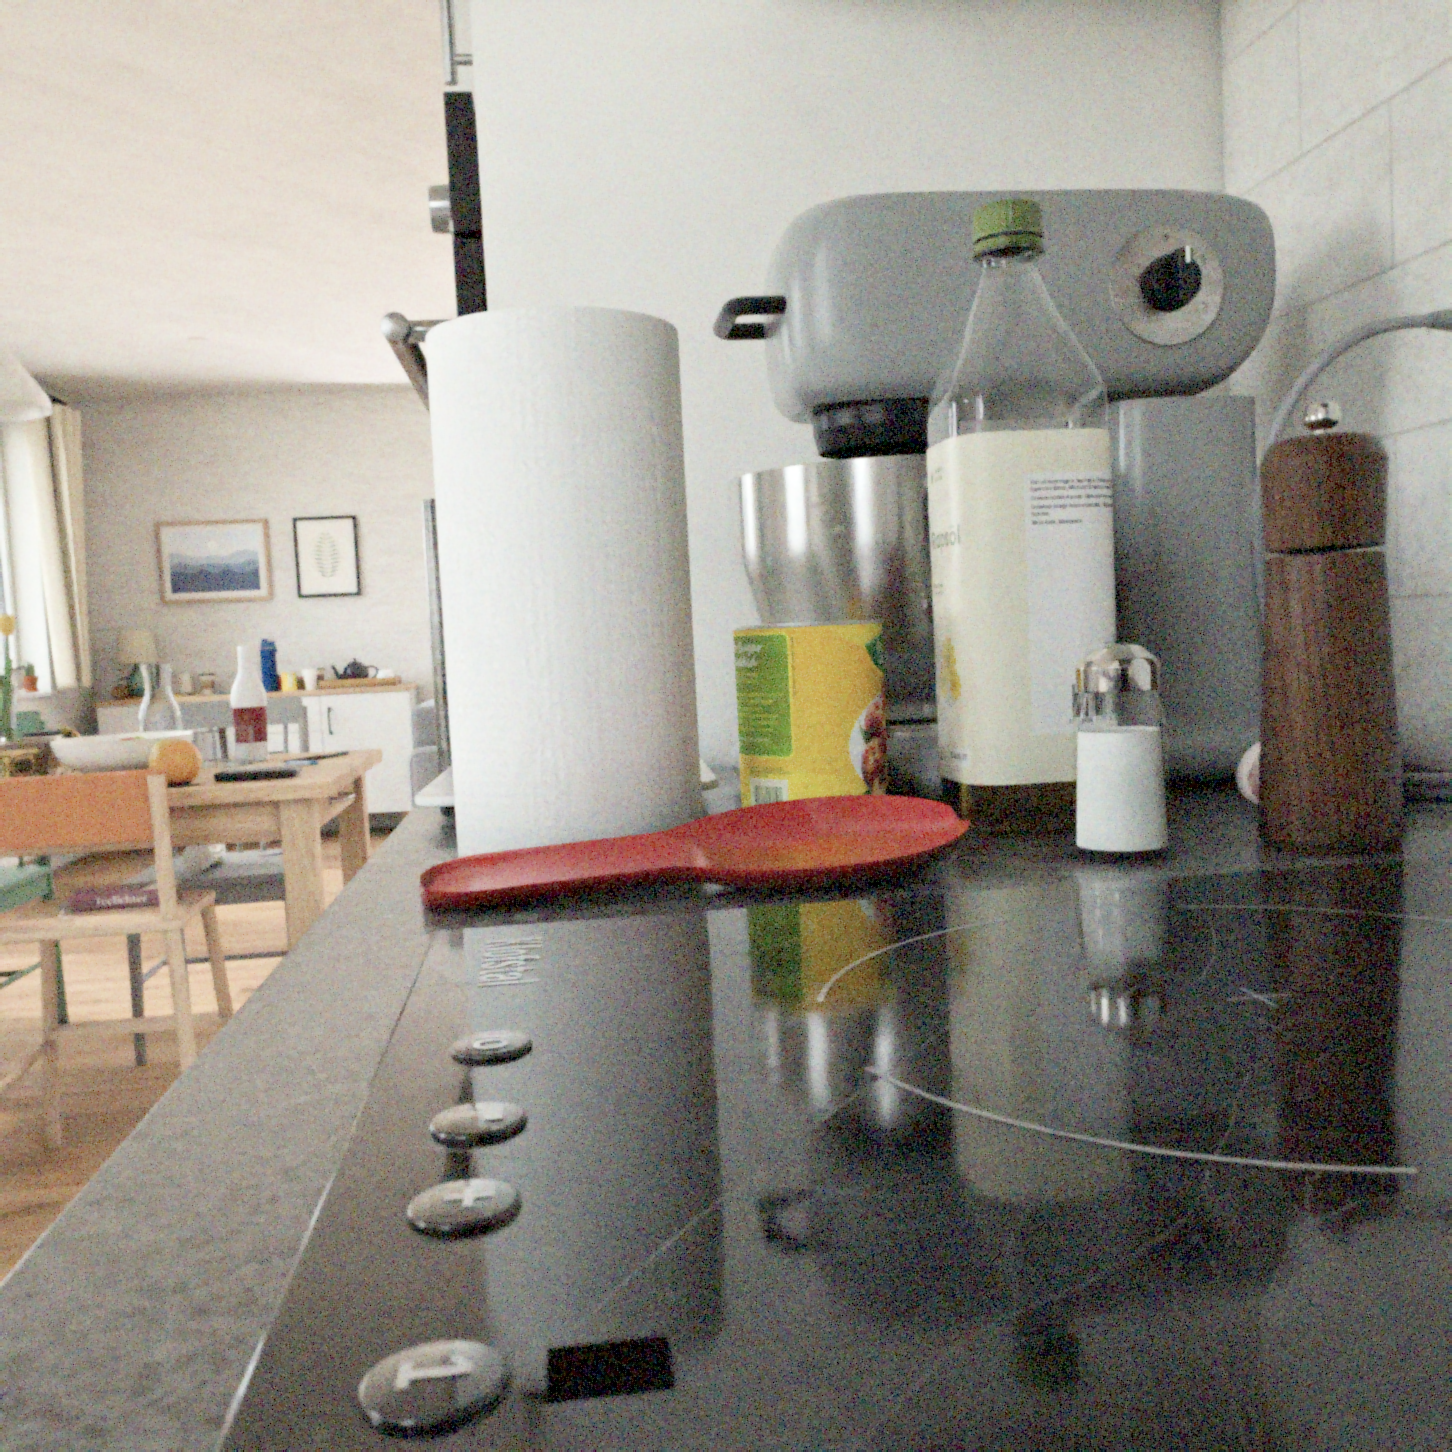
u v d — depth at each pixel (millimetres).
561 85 969
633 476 572
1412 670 835
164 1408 183
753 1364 175
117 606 7440
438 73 3407
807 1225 215
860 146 996
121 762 2869
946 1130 252
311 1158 271
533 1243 213
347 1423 166
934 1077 281
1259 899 436
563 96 969
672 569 591
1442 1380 164
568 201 974
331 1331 189
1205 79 1023
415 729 5499
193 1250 231
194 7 2998
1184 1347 174
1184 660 817
